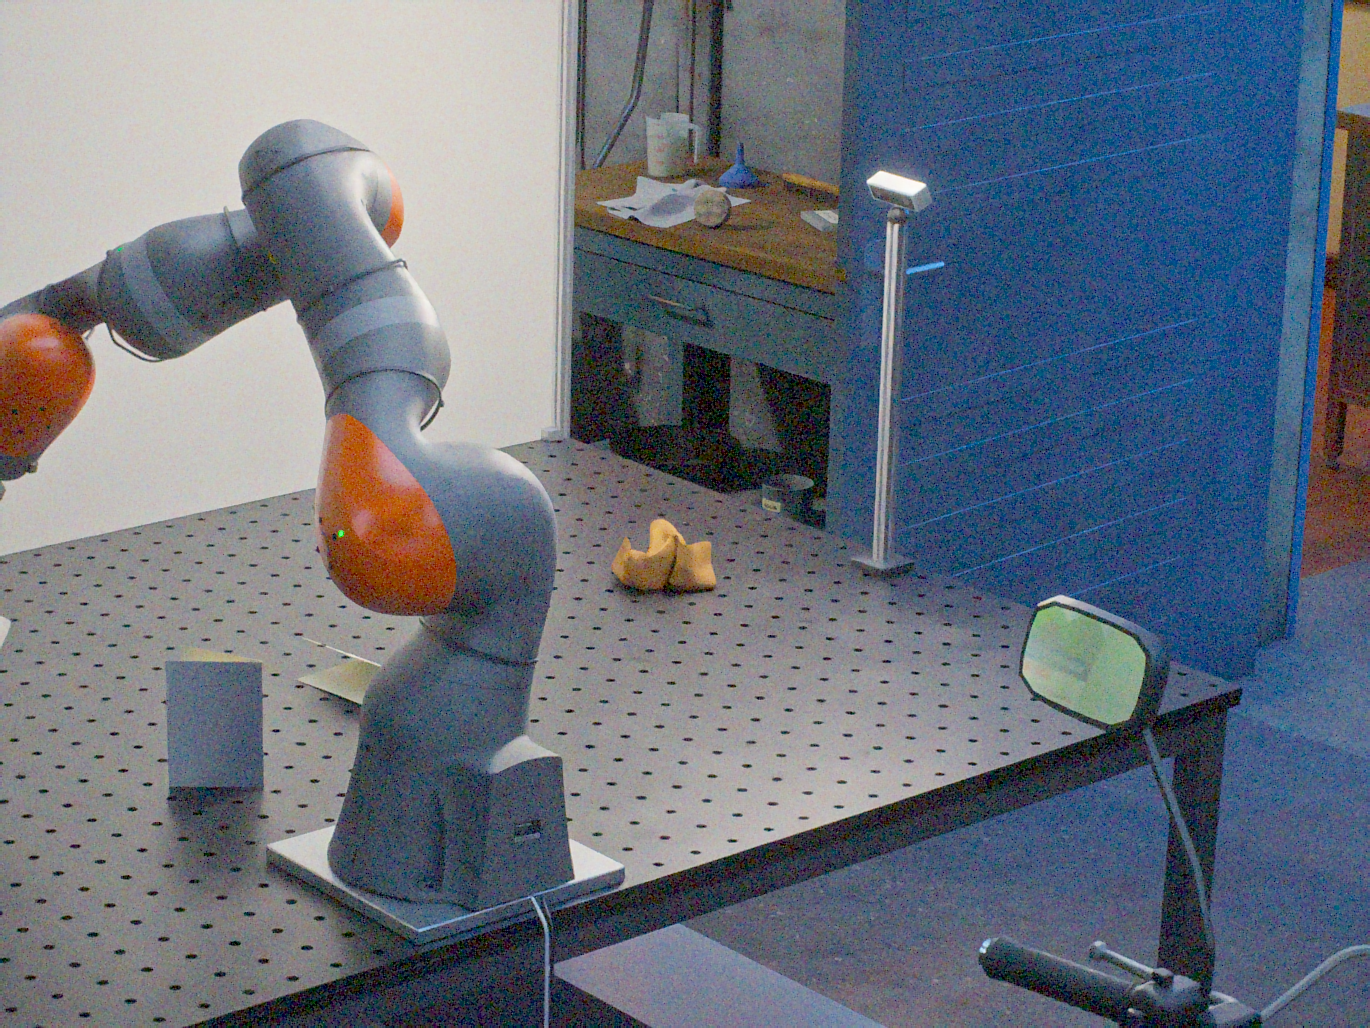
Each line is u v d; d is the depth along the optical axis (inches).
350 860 139.64
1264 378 261.13
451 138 191.59
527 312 198.28
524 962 139.64
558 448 199.71
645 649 168.50
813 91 280.79
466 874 137.54
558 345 199.68
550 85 195.21
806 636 170.82
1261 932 223.68
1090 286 240.56
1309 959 219.82
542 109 195.27
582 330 306.85
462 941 136.54
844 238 221.61
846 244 221.59
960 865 233.19
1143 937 222.69
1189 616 259.06
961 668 167.06
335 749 155.16
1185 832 102.78
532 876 138.68
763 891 147.75
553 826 138.74
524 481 137.11
